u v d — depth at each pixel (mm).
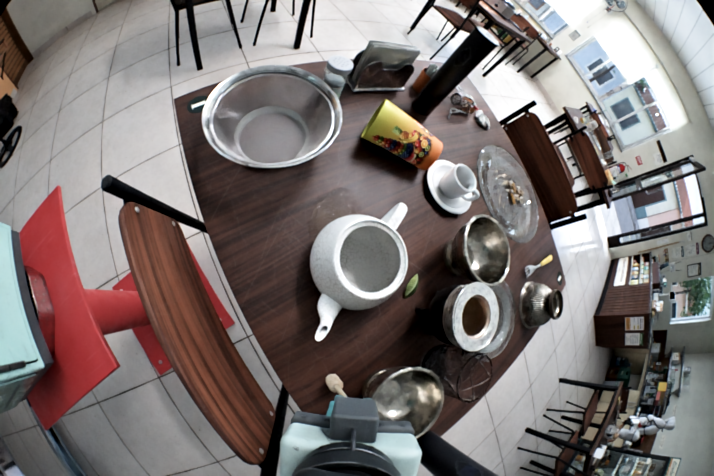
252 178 325
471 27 1389
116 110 808
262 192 327
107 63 755
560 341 1703
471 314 345
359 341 339
